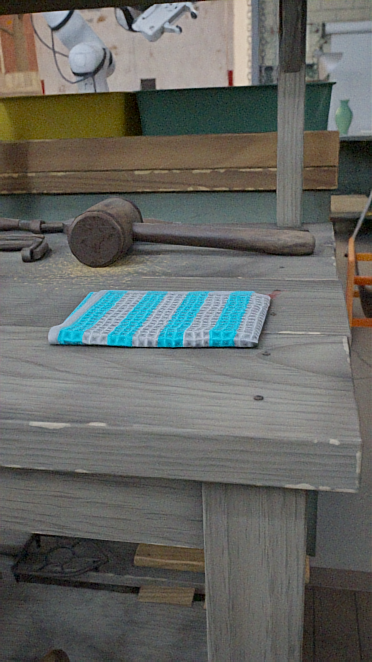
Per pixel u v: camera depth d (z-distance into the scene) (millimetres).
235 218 1161
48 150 1169
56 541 1102
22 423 402
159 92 1126
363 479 1675
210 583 438
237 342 498
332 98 4529
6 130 1213
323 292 645
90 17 5784
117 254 769
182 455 388
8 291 695
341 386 431
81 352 511
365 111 4515
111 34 5802
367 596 1280
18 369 482
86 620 964
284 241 791
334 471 372
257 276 715
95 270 771
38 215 1231
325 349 497
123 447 394
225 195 1149
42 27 5895
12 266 808
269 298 615
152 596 1003
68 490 451
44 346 527
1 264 821
